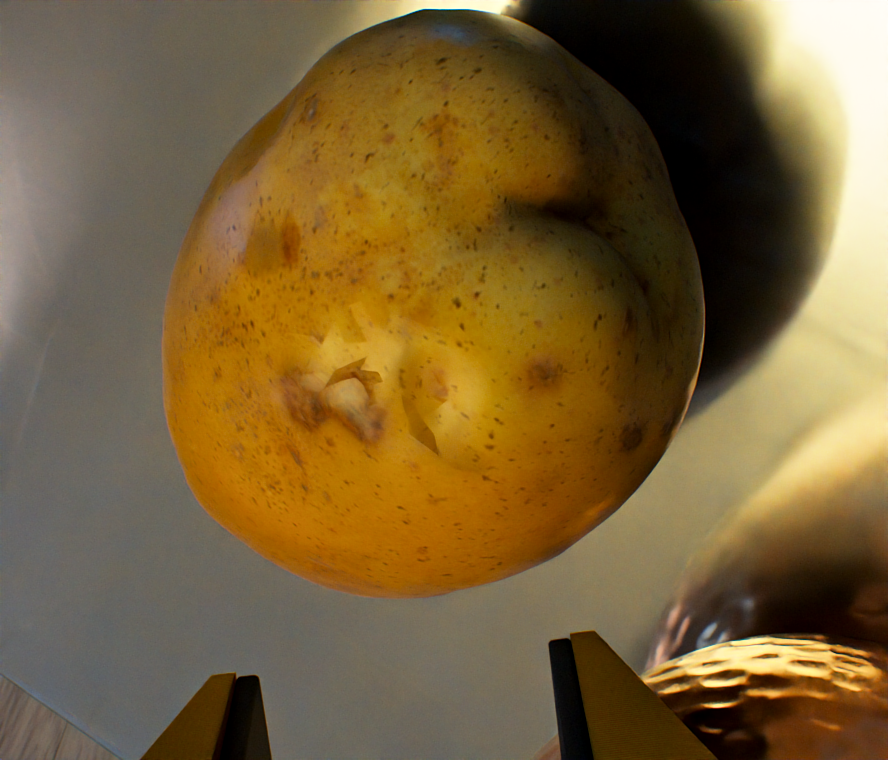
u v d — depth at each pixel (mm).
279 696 355
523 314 229
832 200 272
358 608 338
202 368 246
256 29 305
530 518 244
